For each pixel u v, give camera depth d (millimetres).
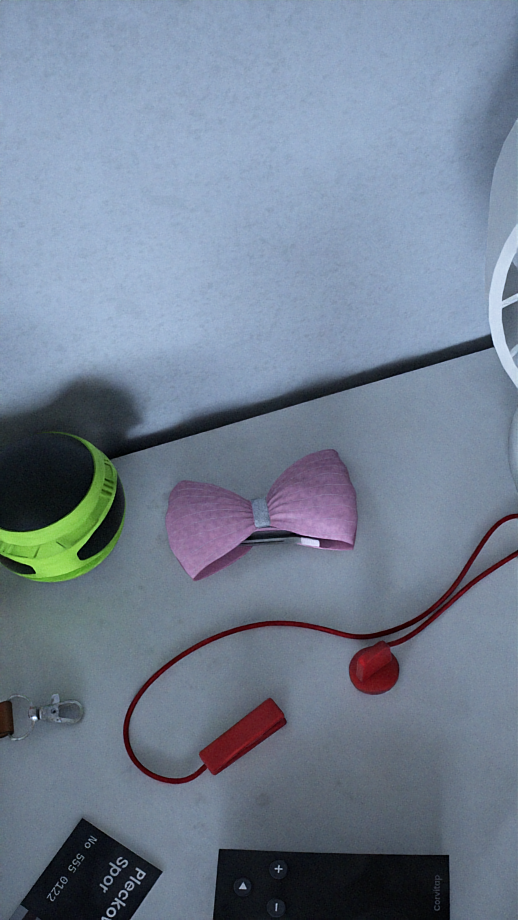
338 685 527
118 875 474
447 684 520
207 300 572
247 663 540
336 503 577
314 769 499
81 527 536
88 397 607
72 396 602
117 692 537
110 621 565
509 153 436
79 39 421
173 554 589
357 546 579
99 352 580
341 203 543
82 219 500
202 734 517
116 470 571
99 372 593
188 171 496
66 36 418
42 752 519
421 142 524
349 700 521
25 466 531
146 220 513
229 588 570
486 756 493
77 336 564
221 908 445
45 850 486
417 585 558
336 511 575
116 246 521
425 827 474
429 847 468
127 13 418
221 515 577
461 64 489
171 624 560
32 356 566
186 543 573
